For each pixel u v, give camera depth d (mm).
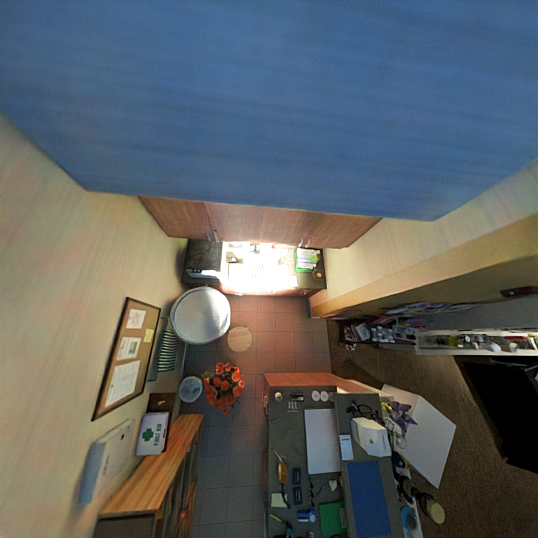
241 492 2156
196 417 2255
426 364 2942
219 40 423
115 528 998
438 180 786
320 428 1819
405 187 825
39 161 672
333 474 1721
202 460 2216
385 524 1410
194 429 1964
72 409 856
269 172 759
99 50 440
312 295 2876
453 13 383
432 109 544
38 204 675
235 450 2285
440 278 1006
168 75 481
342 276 2025
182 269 2242
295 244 1844
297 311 3004
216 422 2363
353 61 452
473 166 720
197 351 2627
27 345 664
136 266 1299
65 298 796
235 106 544
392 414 1698
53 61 459
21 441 660
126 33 415
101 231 972
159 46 433
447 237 981
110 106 548
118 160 717
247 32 411
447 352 2261
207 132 614
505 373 2500
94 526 1030
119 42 428
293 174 767
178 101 534
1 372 595
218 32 412
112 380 1099
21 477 666
